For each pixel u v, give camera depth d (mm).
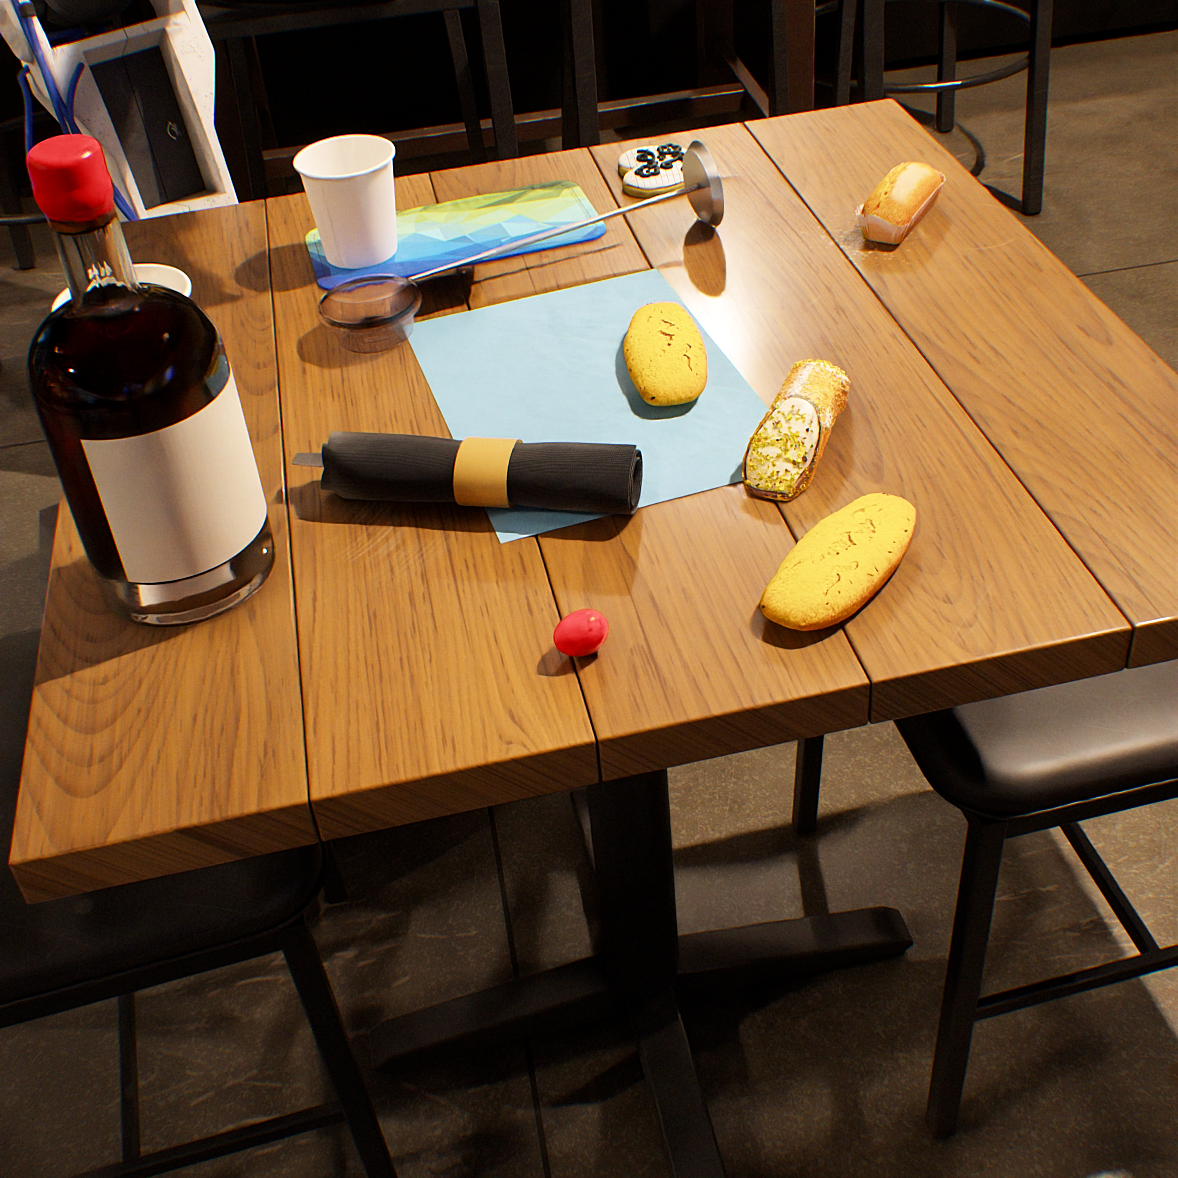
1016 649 795
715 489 931
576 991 1477
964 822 1687
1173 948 1320
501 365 1070
